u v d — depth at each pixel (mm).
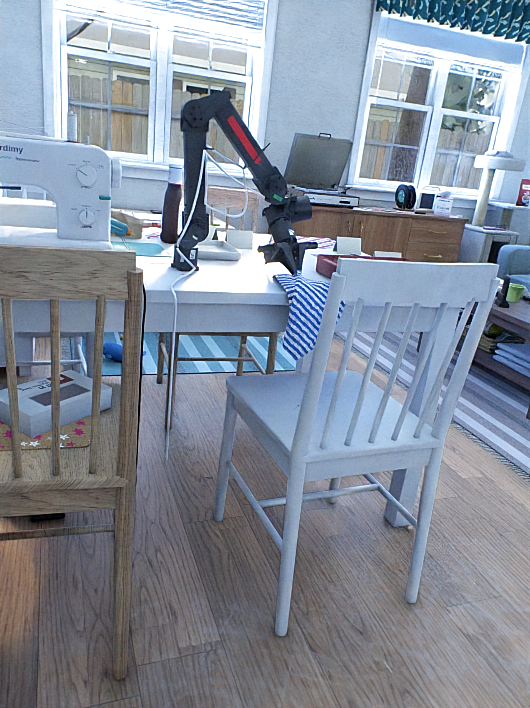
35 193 3580
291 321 1312
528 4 4142
